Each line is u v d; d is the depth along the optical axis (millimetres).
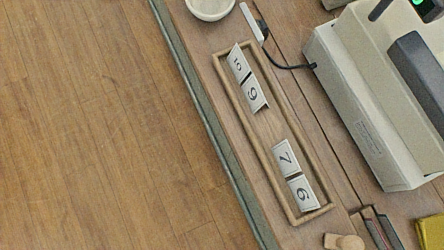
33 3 1803
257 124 566
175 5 625
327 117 730
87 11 1800
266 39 708
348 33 625
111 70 1722
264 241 1393
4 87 1686
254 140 545
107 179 1590
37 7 1798
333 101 725
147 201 1570
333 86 695
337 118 730
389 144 611
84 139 1633
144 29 1783
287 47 768
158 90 1703
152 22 1794
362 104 628
